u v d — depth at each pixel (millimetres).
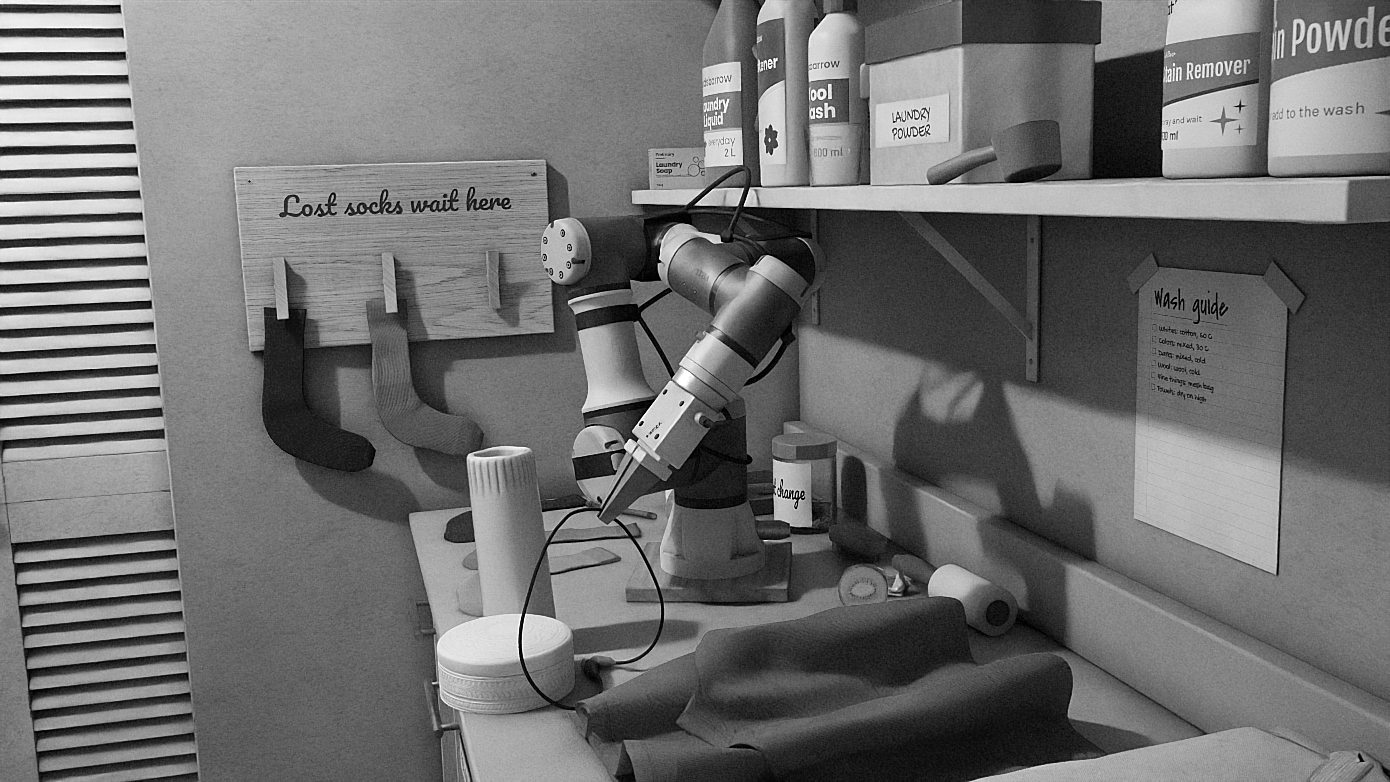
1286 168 705
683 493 1507
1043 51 1074
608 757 1057
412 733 1975
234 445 1841
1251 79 800
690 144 1962
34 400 1916
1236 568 1076
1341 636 968
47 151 1872
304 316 1816
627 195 1947
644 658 1297
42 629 1968
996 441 1456
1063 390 1313
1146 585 1200
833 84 1400
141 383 1935
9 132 1854
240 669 1889
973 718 1002
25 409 1907
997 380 1443
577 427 1978
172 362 1801
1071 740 1047
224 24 1757
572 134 1910
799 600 1460
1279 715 993
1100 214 765
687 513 1505
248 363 1830
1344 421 948
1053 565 1297
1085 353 1269
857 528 1627
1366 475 932
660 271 1304
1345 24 665
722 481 1493
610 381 1422
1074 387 1293
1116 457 1231
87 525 1945
